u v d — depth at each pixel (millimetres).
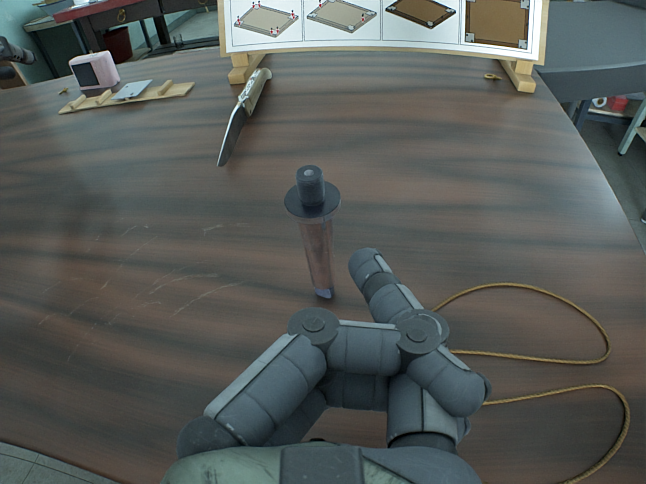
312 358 108
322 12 413
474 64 461
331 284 219
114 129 415
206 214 294
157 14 1673
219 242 273
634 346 186
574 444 155
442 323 131
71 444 172
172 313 233
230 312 232
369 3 399
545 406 173
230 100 426
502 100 390
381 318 144
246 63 456
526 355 193
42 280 259
